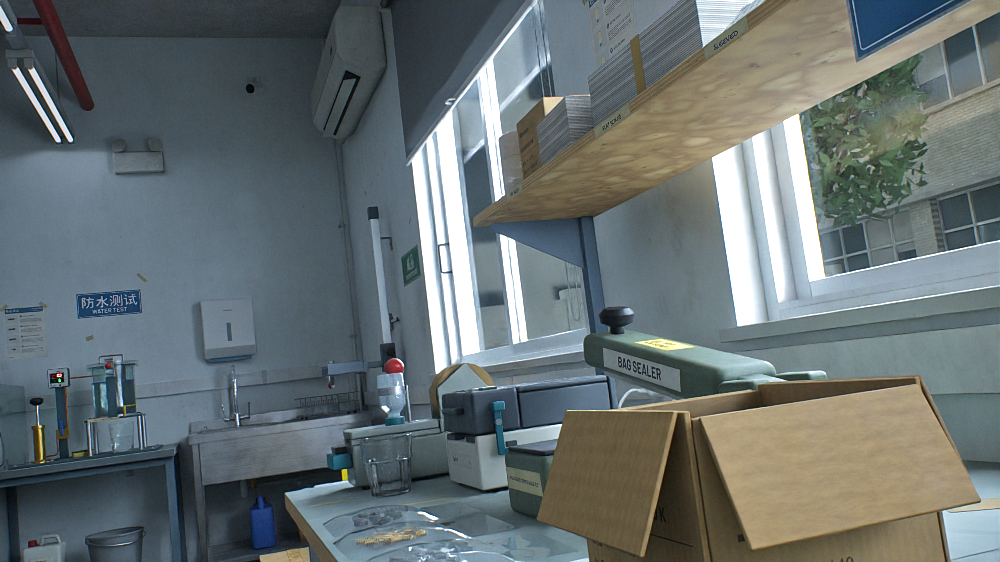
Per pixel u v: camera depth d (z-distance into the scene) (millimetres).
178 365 5062
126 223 5083
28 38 5058
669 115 1145
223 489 5044
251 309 5109
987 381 1010
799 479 436
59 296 4918
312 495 1528
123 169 5062
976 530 703
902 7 681
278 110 5453
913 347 1113
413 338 3996
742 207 1562
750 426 448
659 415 460
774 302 1525
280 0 5000
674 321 1731
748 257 1551
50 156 5006
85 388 4894
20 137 4971
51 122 4701
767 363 940
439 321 3678
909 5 674
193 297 5140
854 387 543
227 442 4510
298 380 5260
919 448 464
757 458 438
